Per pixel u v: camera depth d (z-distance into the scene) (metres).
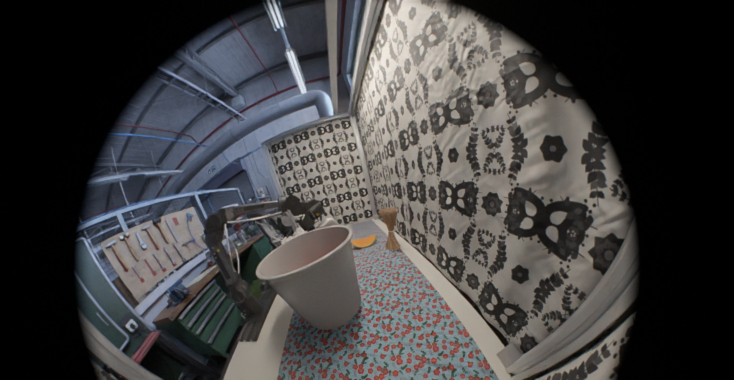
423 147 0.312
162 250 0.608
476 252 0.276
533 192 0.092
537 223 0.102
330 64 0.226
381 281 0.507
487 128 0.113
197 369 0.557
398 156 0.470
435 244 0.464
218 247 0.318
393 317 0.365
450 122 0.172
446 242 0.386
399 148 0.433
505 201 0.154
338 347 0.325
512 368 0.129
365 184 1.126
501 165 0.130
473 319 0.275
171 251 0.721
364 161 0.974
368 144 0.762
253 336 0.377
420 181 0.410
